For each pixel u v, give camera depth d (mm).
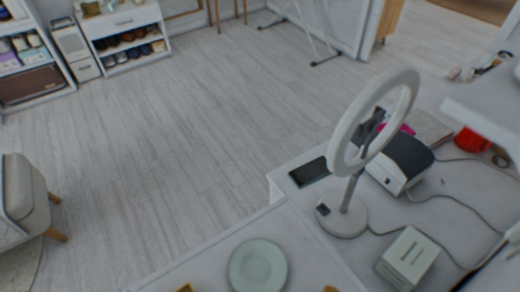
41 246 1612
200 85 2609
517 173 925
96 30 2436
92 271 1512
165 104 2444
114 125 2291
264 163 1961
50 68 2436
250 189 1823
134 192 1844
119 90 2613
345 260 761
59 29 2391
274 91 2501
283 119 2252
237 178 1885
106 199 1816
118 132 2233
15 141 2215
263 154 2016
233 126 2223
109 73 2734
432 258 686
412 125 1053
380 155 861
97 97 2556
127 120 2325
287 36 3169
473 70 1321
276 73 2687
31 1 2441
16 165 1459
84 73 2679
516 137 371
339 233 799
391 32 2834
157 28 2890
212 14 3395
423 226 816
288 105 2365
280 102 2396
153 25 2852
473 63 1359
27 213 1344
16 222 1331
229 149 2062
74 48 2512
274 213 755
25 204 1327
